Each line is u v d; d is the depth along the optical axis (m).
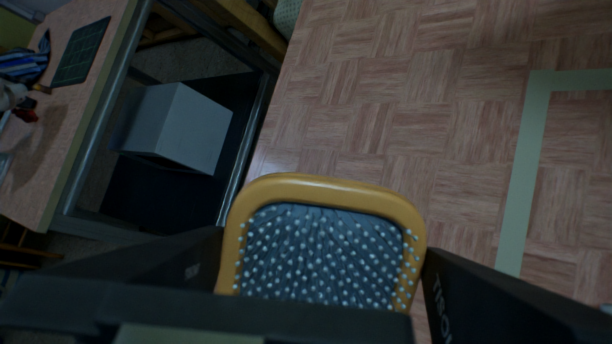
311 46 0.431
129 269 0.085
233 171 1.501
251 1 1.988
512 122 0.276
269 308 0.068
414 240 0.146
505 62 0.293
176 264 0.107
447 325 0.134
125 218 1.846
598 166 0.237
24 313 0.070
